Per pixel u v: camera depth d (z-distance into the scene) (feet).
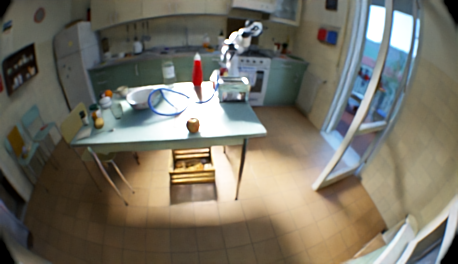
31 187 2.363
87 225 2.644
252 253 2.918
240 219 3.680
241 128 2.589
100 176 4.117
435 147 1.403
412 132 2.367
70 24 3.666
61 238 1.858
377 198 3.556
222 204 4.023
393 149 3.143
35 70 2.633
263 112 8.199
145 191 4.053
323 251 2.740
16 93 1.737
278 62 7.122
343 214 3.569
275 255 2.845
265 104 8.773
